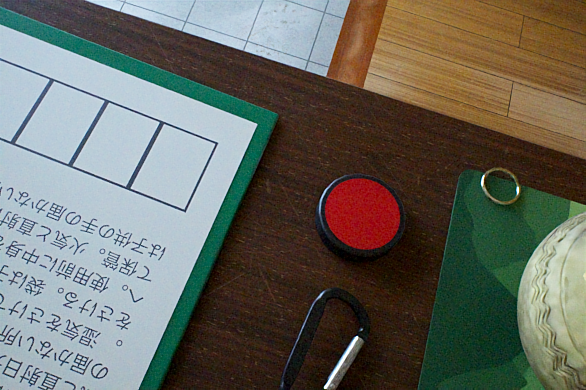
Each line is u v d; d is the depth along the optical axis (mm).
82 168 373
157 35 420
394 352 359
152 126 389
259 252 372
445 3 1642
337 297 356
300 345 343
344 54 1539
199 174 381
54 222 358
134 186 373
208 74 414
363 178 385
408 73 1542
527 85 1573
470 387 354
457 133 421
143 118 391
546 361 306
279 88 417
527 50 1616
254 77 417
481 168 413
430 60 1565
